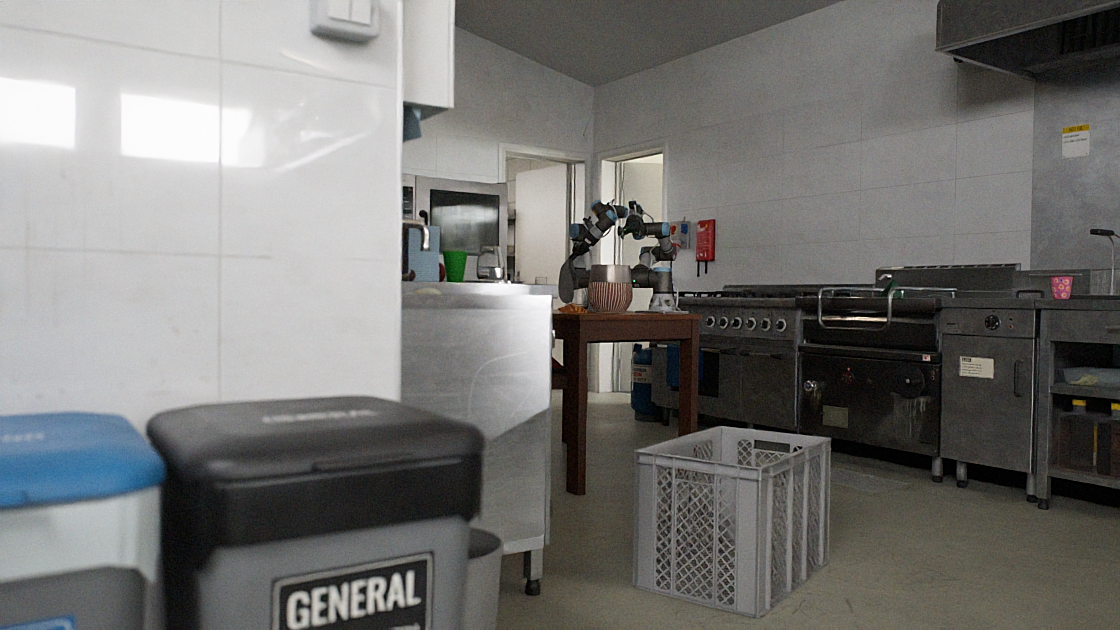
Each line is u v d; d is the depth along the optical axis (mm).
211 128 1256
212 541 884
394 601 1003
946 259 4454
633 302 7192
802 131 5269
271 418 1060
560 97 6985
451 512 1031
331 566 956
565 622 2112
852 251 4955
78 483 797
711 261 5962
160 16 1213
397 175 1427
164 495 1052
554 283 7439
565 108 7016
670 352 5100
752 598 2168
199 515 884
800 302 4295
